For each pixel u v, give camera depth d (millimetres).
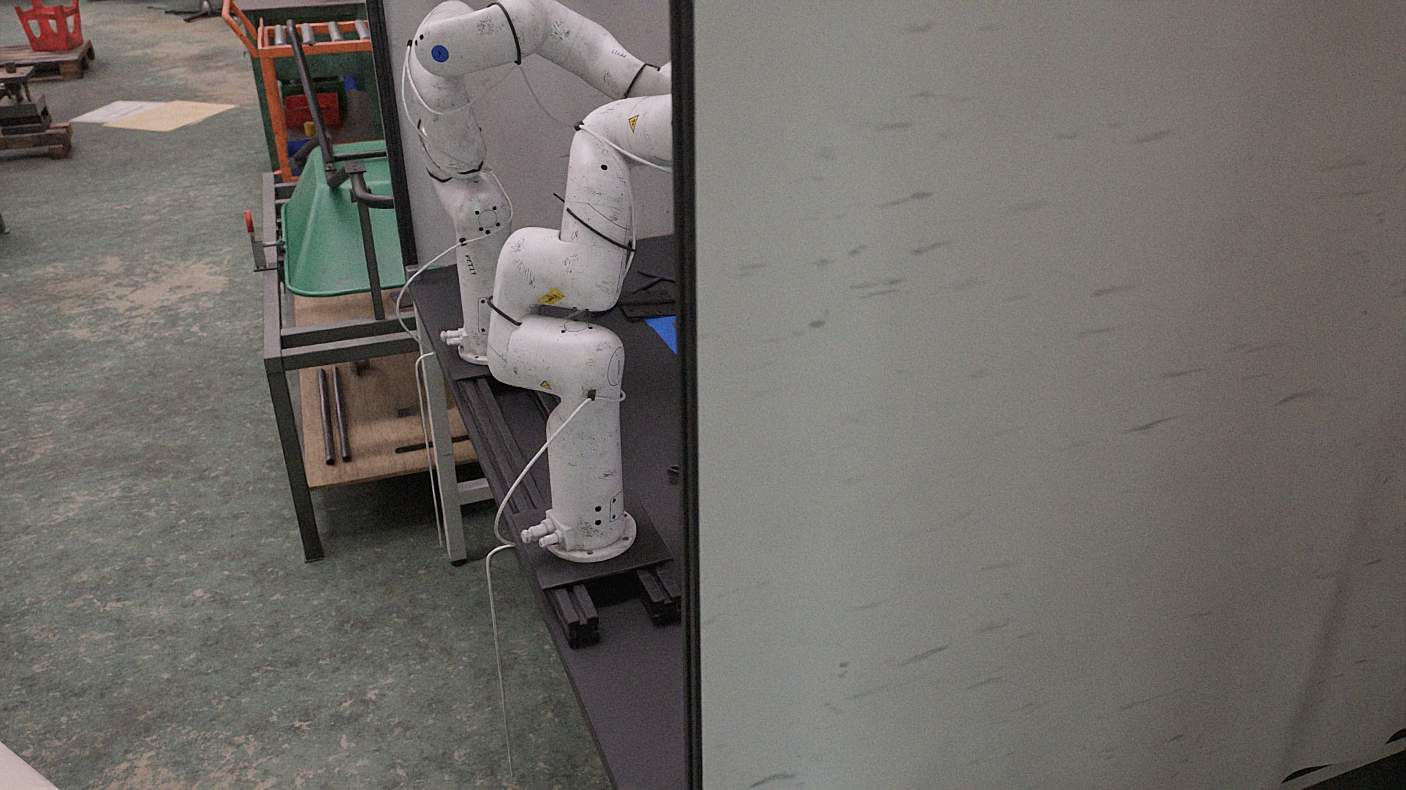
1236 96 753
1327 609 1064
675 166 671
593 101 2495
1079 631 957
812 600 827
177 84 7589
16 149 6222
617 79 1718
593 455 1421
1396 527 1065
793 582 816
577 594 1428
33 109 5940
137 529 2990
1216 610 1010
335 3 5309
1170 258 798
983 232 735
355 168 2712
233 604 2710
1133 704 1022
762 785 903
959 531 848
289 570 2826
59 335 4070
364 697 2427
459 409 1960
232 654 2552
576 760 2264
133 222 5142
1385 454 997
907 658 884
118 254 4784
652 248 2619
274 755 2283
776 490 772
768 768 897
